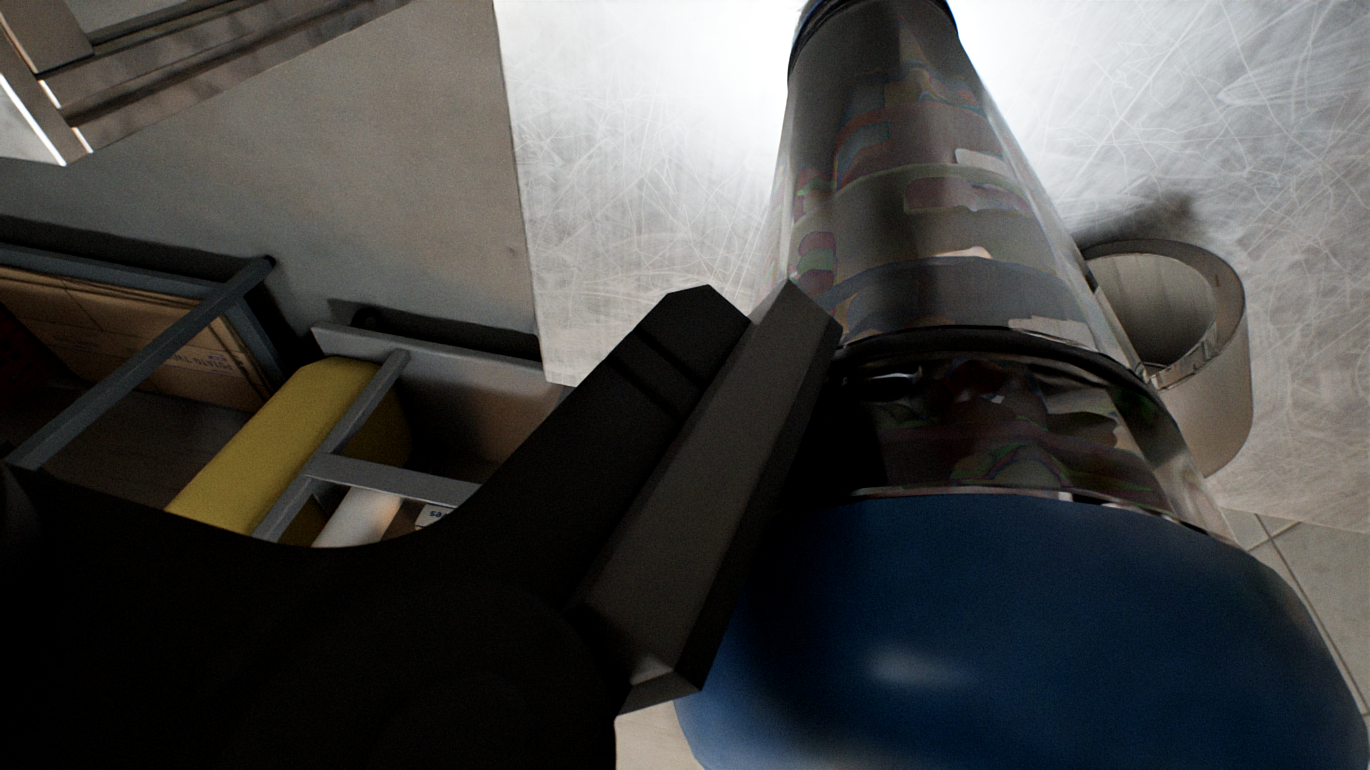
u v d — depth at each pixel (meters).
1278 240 0.200
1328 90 0.167
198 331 1.342
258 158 1.303
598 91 0.205
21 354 1.798
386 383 1.384
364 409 1.316
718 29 0.184
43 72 0.285
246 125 1.246
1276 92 0.169
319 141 1.243
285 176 1.326
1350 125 0.172
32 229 1.615
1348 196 0.186
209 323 1.366
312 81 1.146
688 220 0.237
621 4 0.184
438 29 1.031
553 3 0.187
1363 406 0.243
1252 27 0.160
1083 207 0.204
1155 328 0.219
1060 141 0.190
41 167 1.440
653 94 0.203
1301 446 0.265
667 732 1.341
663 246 0.248
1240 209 0.195
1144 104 0.178
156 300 1.451
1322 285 0.209
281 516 1.113
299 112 1.201
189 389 1.715
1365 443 0.257
